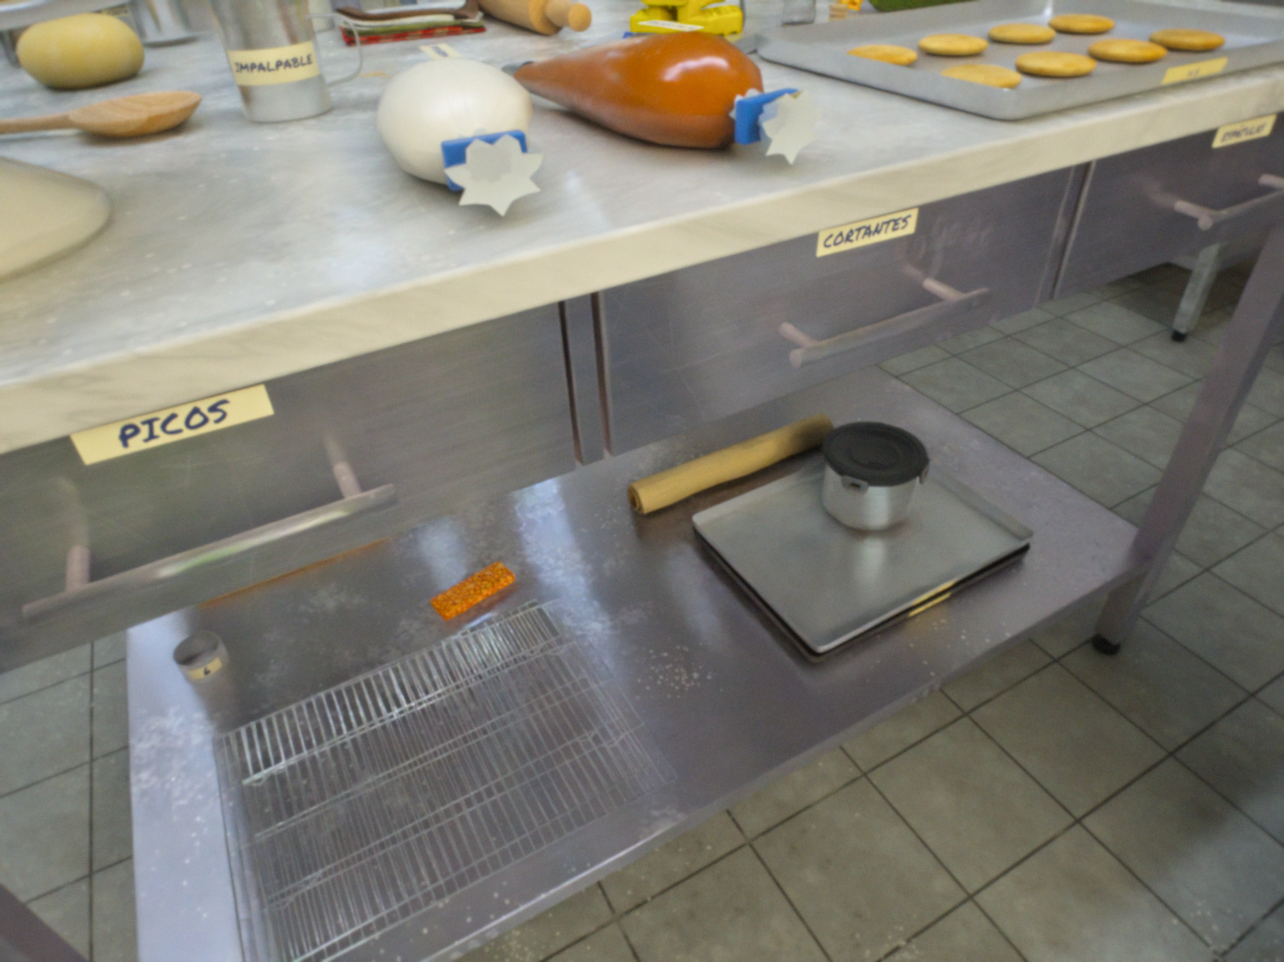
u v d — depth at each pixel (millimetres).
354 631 1105
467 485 483
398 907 805
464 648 1050
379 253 396
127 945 993
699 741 944
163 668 1066
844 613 1062
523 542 1236
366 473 445
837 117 561
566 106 575
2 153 596
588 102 533
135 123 587
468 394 450
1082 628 1331
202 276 383
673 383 520
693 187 454
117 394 330
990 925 970
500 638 1061
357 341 368
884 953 951
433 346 424
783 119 446
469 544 1238
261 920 800
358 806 896
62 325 347
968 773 1132
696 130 478
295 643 1092
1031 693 1234
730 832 1080
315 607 1145
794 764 928
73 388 321
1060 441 1748
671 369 513
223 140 590
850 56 626
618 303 467
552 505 1304
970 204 566
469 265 379
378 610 1135
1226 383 980
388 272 376
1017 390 1918
